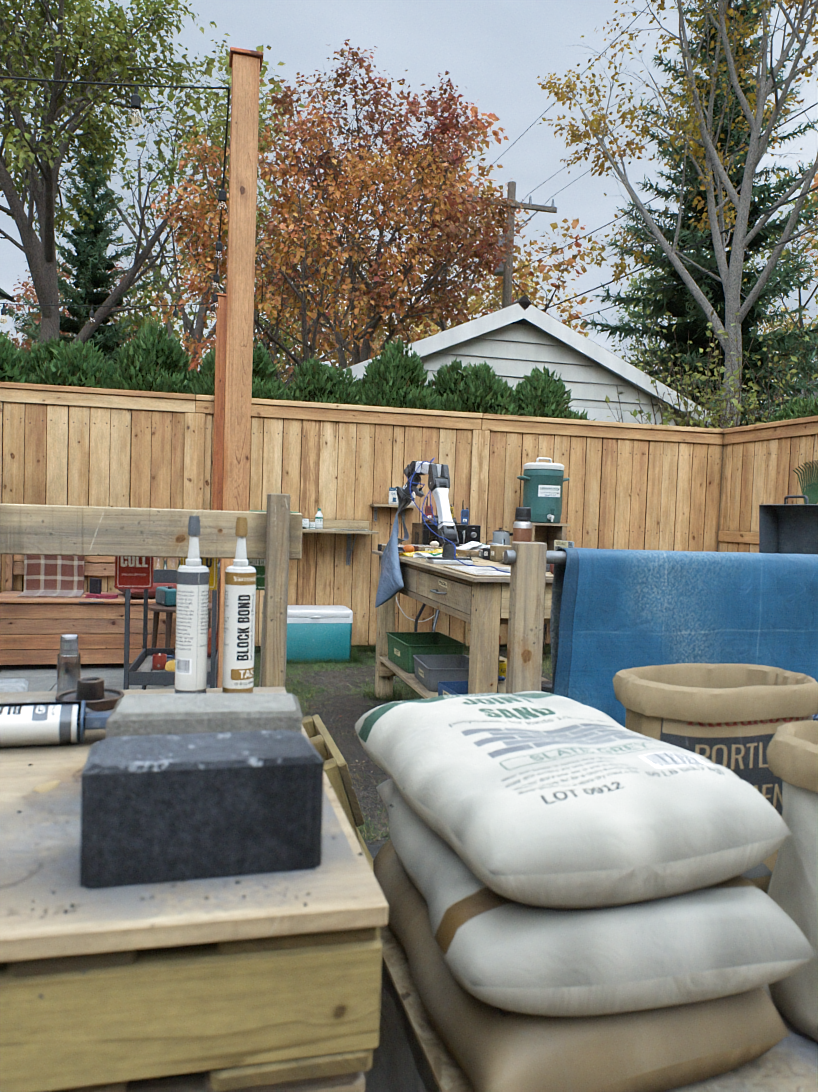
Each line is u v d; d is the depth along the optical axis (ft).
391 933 3.976
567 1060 2.698
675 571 5.704
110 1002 2.045
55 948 1.979
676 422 29.679
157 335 23.011
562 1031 2.742
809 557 5.991
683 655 5.746
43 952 1.972
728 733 4.273
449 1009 2.982
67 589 18.500
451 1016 2.959
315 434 20.207
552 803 2.859
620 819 2.790
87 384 21.619
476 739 3.483
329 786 3.088
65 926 2.010
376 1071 4.246
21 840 2.507
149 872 2.243
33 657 17.041
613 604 5.601
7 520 4.749
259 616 20.103
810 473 19.605
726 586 5.800
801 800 3.265
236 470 9.065
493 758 3.271
